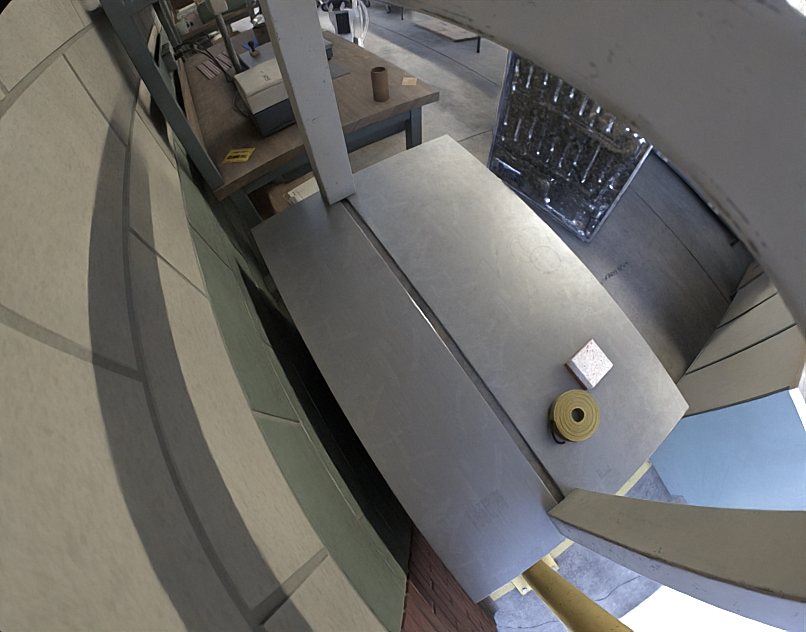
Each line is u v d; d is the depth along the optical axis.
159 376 0.233
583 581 1.047
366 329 0.671
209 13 1.629
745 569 0.112
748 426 0.645
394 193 0.806
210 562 0.158
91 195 0.215
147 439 0.175
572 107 1.126
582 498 0.473
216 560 0.165
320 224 0.777
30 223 0.121
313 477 0.465
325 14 3.406
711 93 0.056
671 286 1.571
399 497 0.547
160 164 0.482
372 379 0.632
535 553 0.493
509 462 0.564
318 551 0.313
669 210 1.795
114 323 0.199
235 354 0.460
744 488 0.694
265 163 0.801
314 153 0.635
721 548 0.153
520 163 1.600
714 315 1.492
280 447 0.418
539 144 1.418
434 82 2.348
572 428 0.556
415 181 0.821
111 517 0.107
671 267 1.620
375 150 1.996
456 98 2.237
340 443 0.807
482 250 0.734
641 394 0.595
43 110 0.137
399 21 3.075
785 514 0.115
